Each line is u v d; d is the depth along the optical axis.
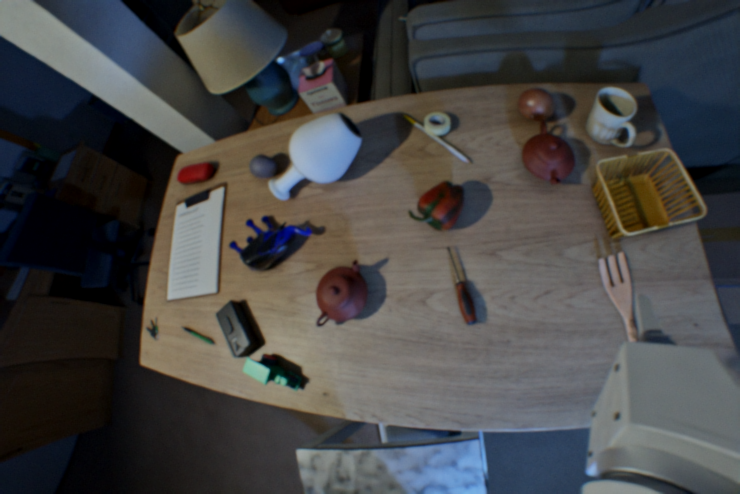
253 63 0.703
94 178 1.641
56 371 1.462
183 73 0.751
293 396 0.577
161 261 0.808
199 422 1.489
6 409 1.307
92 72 0.559
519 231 0.525
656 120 0.477
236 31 0.618
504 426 0.450
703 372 0.141
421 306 0.547
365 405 0.531
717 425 0.123
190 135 0.878
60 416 1.467
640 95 0.499
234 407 1.442
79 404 1.555
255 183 0.751
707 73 0.530
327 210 0.660
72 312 1.480
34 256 1.097
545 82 0.644
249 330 0.626
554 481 0.927
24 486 1.649
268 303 0.648
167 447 1.525
